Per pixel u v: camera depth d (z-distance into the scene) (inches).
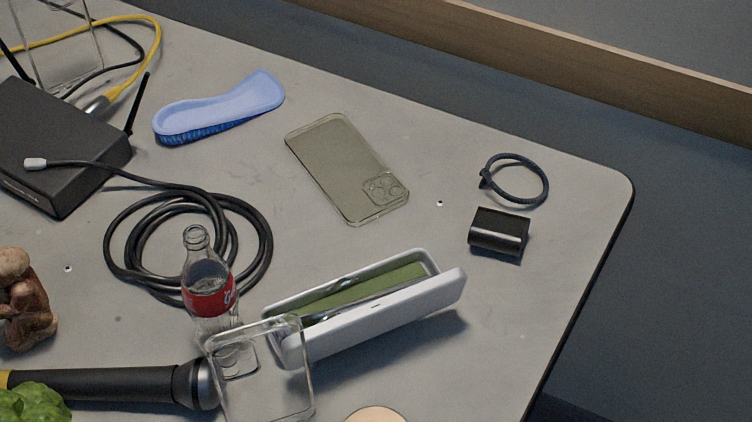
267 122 50.80
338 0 52.32
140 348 42.69
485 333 42.61
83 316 43.81
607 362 63.50
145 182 47.83
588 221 46.19
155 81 52.94
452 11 49.20
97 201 47.89
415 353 42.11
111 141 48.01
